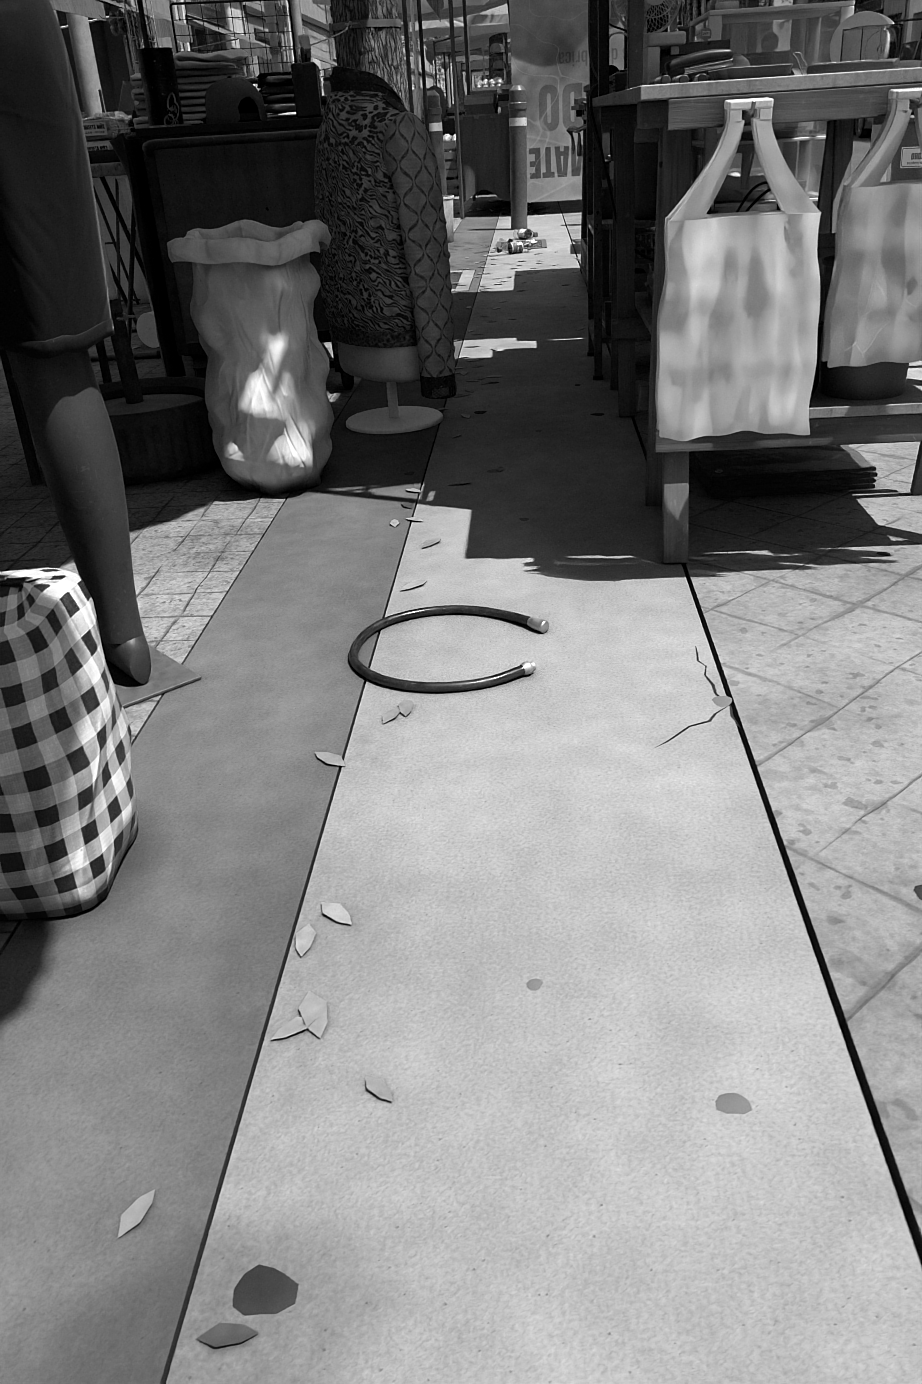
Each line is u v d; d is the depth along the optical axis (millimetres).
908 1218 829
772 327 1684
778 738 1432
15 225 1314
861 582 1873
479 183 9177
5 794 1084
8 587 1096
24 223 1319
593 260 3594
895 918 1107
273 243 2239
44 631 1071
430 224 2650
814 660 1624
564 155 8906
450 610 1844
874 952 1065
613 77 2754
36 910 1168
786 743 1419
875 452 2546
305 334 2376
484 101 9187
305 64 3078
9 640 1037
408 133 2574
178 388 2925
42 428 1467
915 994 1012
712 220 1619
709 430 1767
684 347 1704
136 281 5543
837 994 1018
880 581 1872
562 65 8635
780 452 2411
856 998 1012
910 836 1227
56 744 1097
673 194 1825
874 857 1197
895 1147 867
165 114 3192
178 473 2672
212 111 3112
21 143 1281
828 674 1582
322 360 2454
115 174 3841
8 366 2578
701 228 1623
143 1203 858
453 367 2805
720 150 1578
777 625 1739
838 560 1968
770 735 1439
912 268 1638
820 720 1467
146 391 2939
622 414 2966
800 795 1312
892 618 1738
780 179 1592
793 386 1725
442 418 3059
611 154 3504
